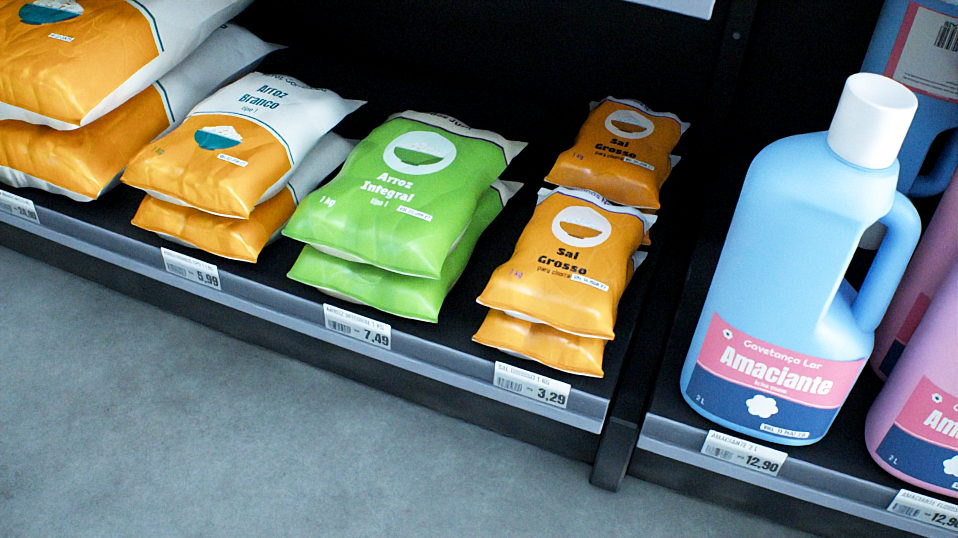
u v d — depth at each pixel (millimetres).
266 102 801
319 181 832
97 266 907
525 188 885
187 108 889
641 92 983
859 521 704
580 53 981
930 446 582
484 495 772
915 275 640
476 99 1017
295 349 855
